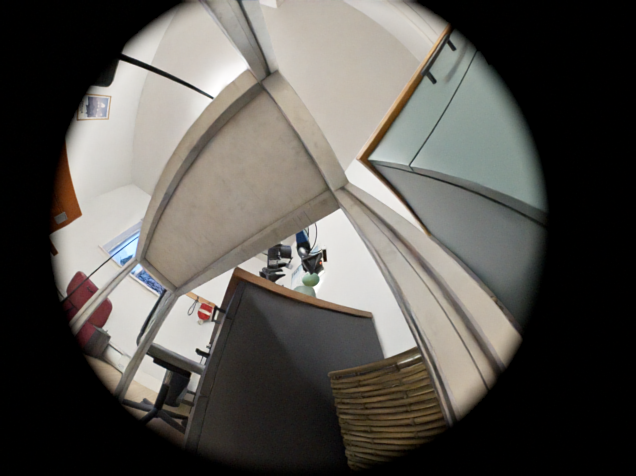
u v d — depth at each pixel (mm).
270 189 273
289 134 219
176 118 1300
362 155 311
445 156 107
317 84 1207
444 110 112
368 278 675
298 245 730
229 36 51
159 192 231
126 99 733
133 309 760
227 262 333
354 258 865
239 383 153
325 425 124
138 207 1589
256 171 254
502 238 63
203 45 758
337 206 250
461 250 224
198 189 270
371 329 448
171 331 917
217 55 896
